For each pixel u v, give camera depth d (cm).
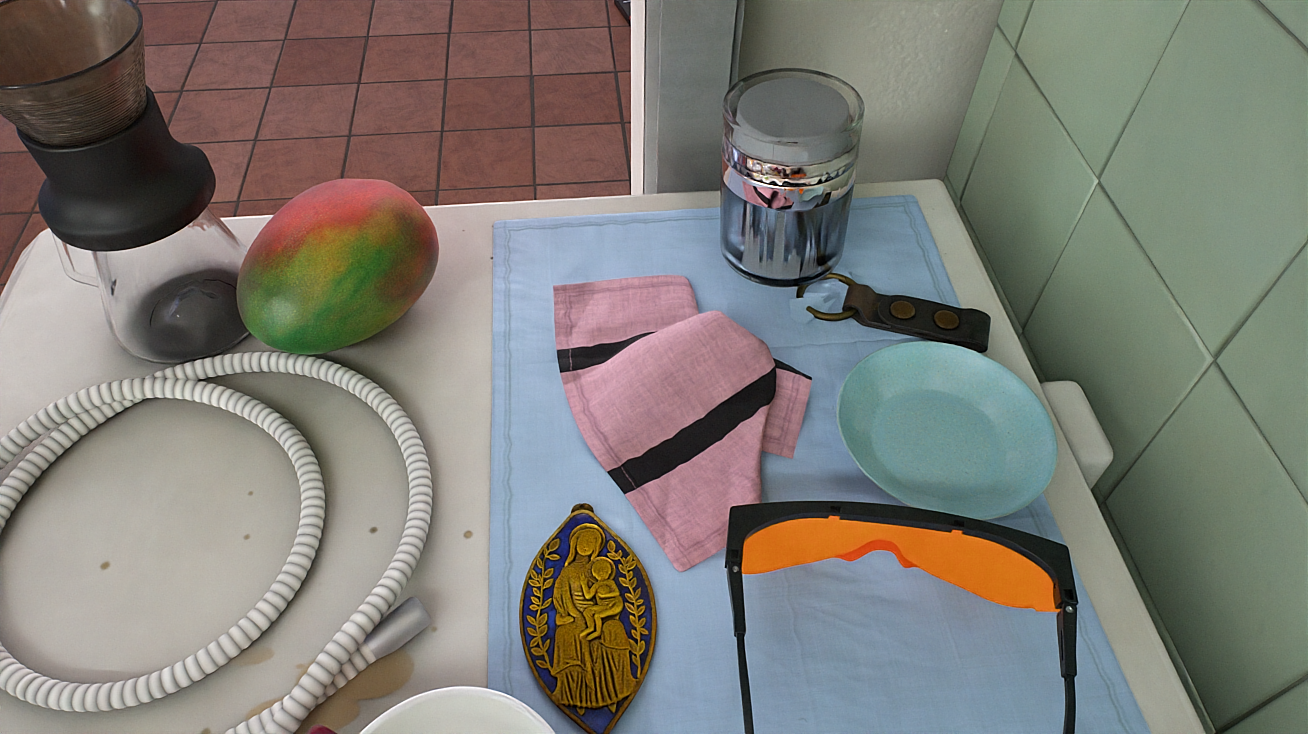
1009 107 69.4
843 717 41.3
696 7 57.3
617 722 41.0
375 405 51.0
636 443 50.2
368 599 42.0
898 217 63.3
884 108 75.8
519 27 234.8
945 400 52.5
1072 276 62.3
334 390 52.8
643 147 77.3
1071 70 60.6
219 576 45.3
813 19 68.7
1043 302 66.4
